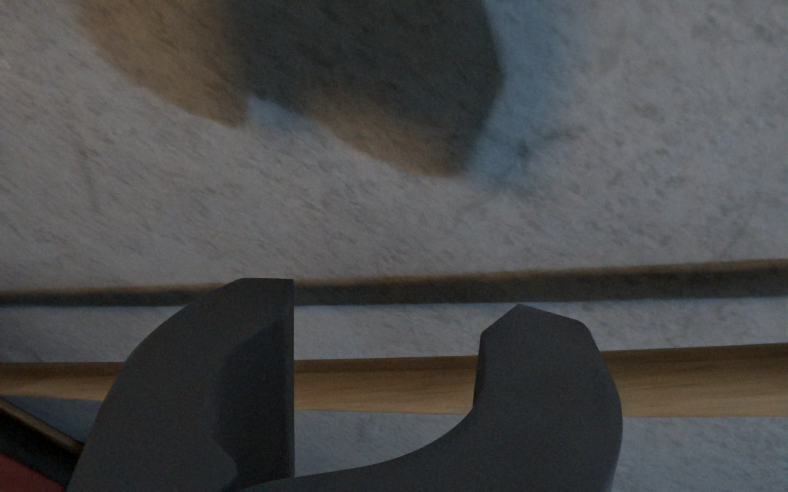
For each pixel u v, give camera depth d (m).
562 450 0.136
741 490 0.449
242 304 0.182
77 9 0.284
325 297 0.418
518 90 0.243
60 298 0.590
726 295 0.294
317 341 0.475
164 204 0.393
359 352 0.466
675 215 0.266
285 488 0.125
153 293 0.506
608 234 0.288
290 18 0.251
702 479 0.454
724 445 0.405
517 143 0.264
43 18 0.295
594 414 0.146
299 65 0.268
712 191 0.249
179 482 0.125
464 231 0.319
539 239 0.306
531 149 0.264
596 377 0.161
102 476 0.125
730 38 0.199
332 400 0.366
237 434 0.167
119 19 0.280
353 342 0.457
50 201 0.441
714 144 0.232
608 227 0.284
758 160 0.231
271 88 0.284
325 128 0.294
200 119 0.317
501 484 0.128
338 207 0.337
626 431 0.432
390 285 0.381
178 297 0.495
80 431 1.095
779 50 0.197
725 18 0.195
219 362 0.154
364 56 0.254
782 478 0.416
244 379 0.166
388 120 0.277
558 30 0.218
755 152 0.229
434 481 0.128
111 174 0.385
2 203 0.470
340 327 0.445
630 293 0.315
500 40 0.228
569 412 0.146
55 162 0.396
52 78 0.330
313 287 0.413
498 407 0.146
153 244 0.439
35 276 0.567
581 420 0.144
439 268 0.351
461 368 0.326
